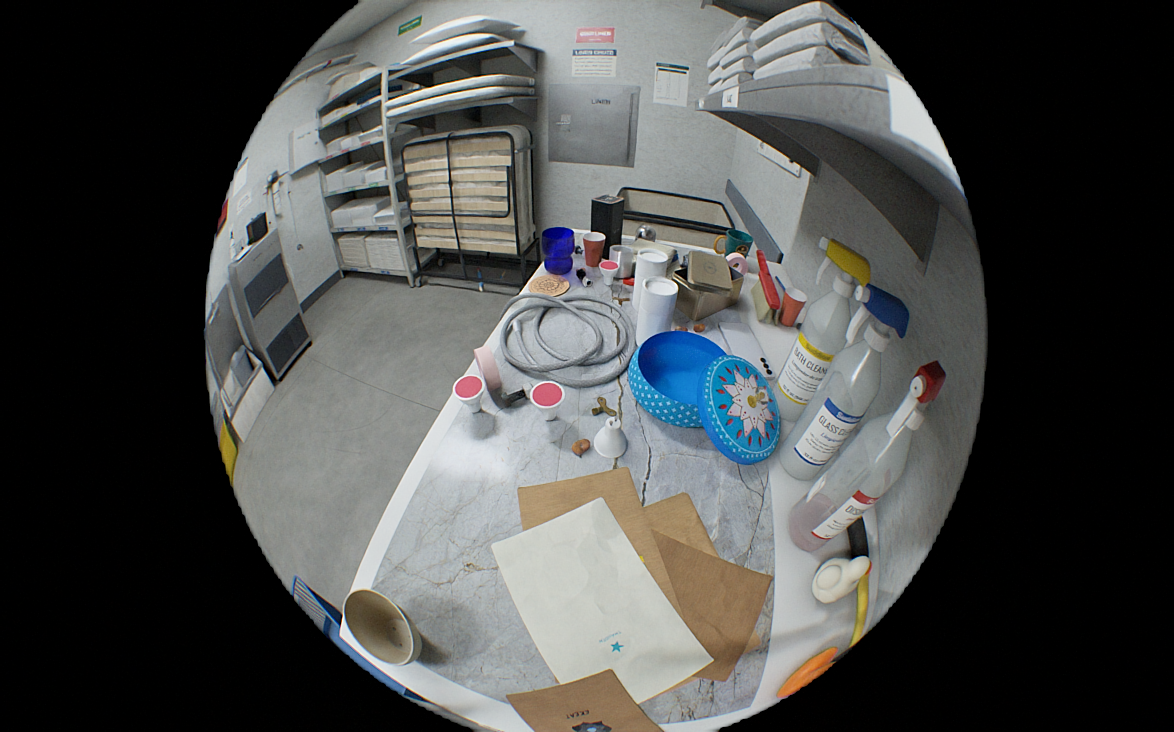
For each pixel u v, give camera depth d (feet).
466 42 4.273
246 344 4.691
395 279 8.646
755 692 0.495
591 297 2.418
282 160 4.664
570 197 7.563
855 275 1.128
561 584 0.983
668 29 4.753
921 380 0.507
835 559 0.848
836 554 0.960
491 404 1.653
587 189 7.364
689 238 5.271
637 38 5.032
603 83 5.814
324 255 7.785
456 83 4.508
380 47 5.272
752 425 1.389
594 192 7.375
